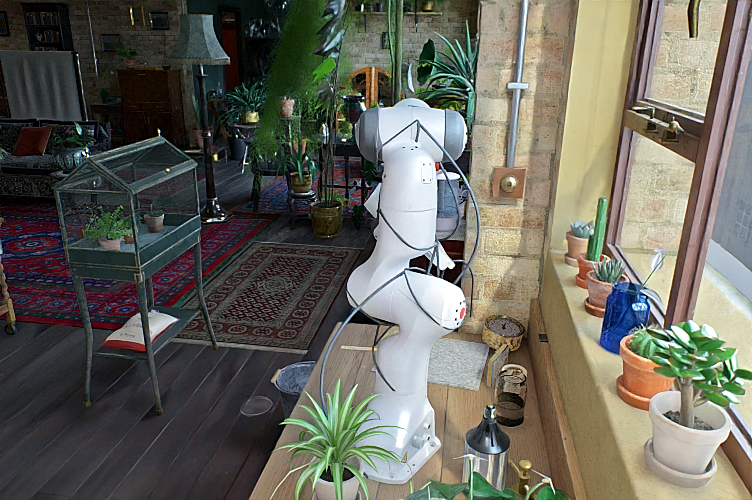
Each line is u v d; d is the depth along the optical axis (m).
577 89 1.400
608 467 0.826
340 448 1.031
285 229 5.643
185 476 2.415
